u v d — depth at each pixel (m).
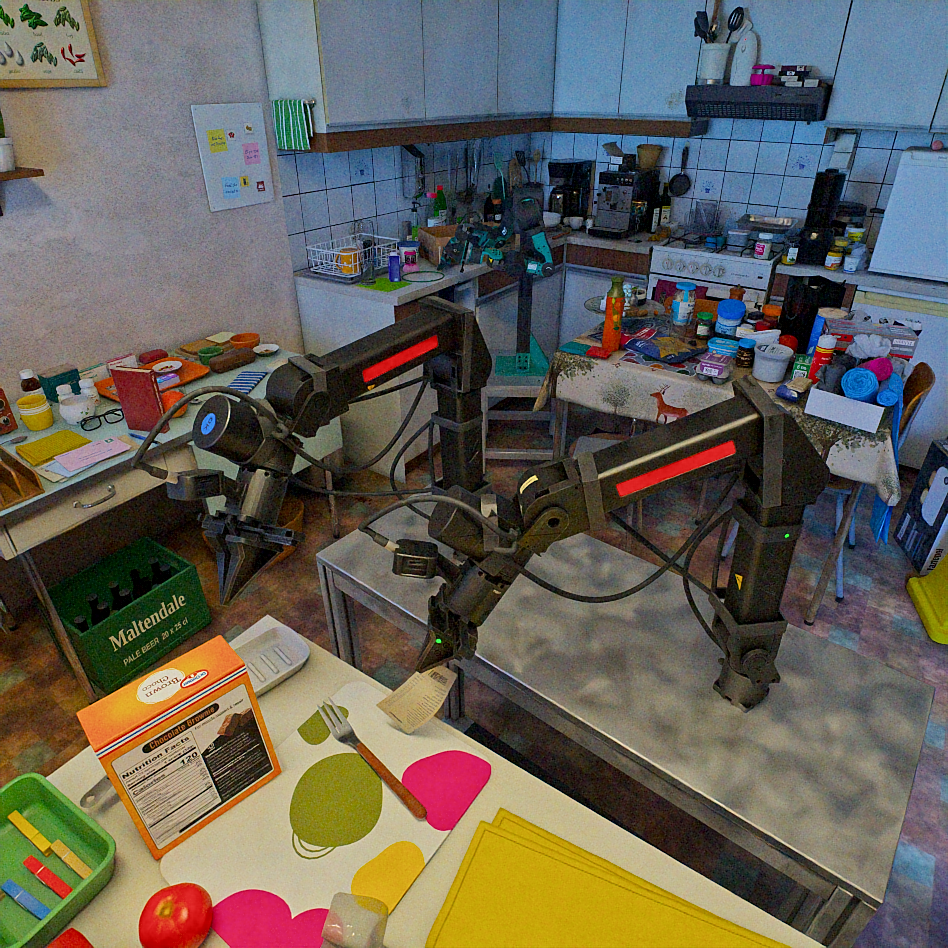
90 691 1.863
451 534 0.652
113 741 0.581
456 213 3.611
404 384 0.912
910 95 2.623
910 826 1.576
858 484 1.887
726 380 2.050
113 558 2.119
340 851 0.667
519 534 0.657
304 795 0.721
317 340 2.892
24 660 2.051
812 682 0.872
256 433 0.684
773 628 0.753
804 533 2.639
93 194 2.029
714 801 0.728
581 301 3.659
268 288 2.708
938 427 2.887
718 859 1.517
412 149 3.100
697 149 3.486
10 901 0.619
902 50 2.576
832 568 2.051
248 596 2.320
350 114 2.393
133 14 1.959
